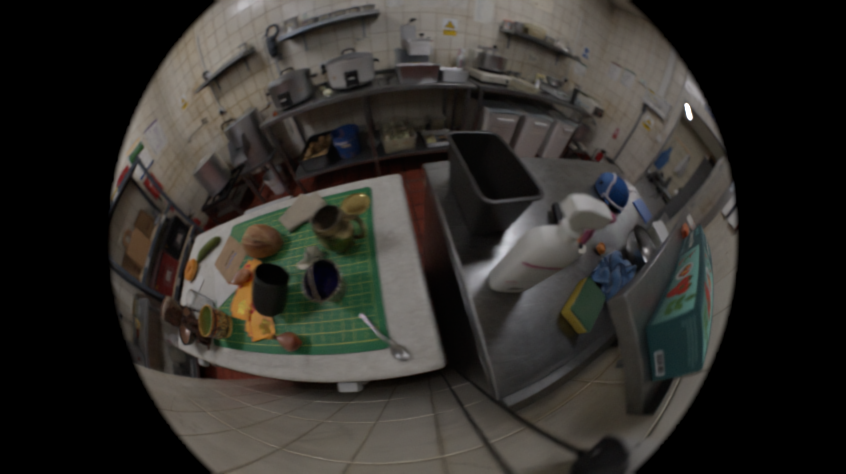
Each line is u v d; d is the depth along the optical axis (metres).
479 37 1.074
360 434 0.241
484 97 1.543
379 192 0.532
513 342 0.317
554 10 0.565
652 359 0.064
